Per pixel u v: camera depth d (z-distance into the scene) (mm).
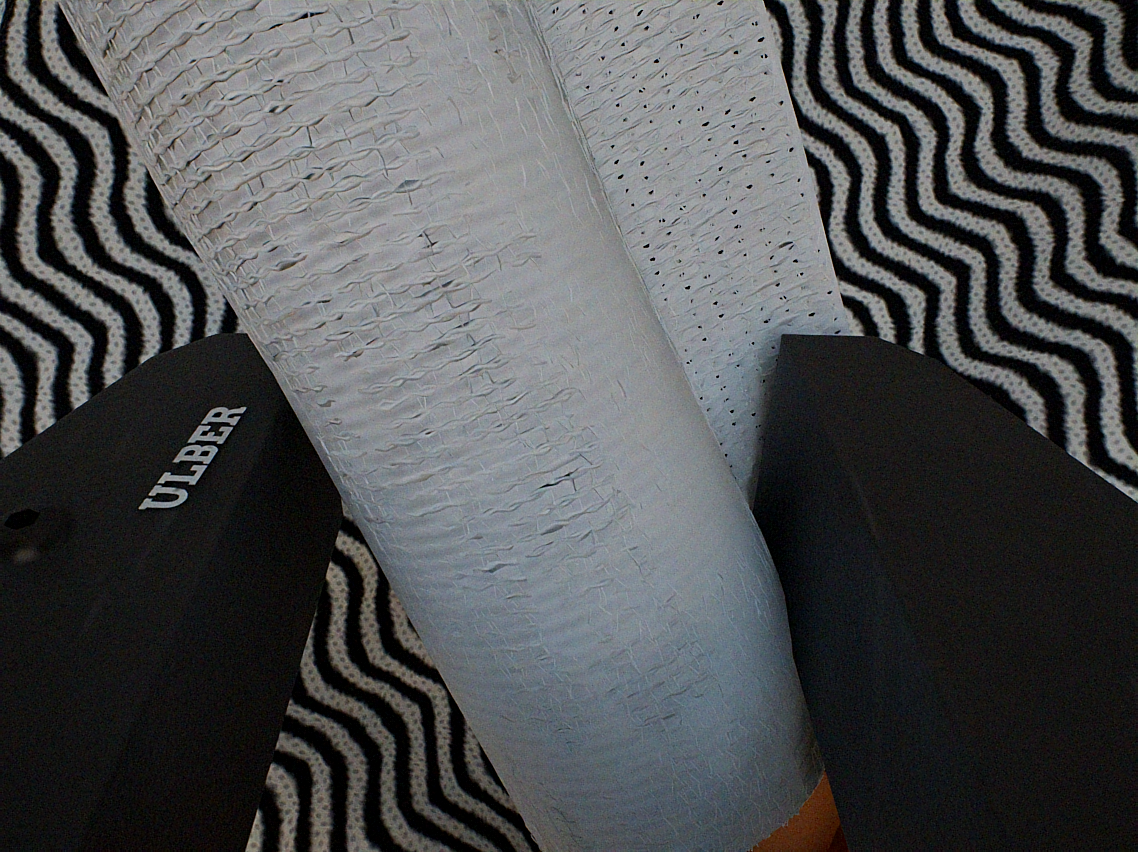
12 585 64
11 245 203
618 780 85
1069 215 208
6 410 205
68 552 67
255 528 77
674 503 81
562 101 77
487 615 81
